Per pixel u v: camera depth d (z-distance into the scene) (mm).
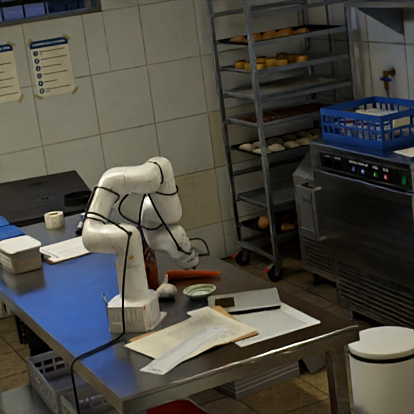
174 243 3120
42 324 3045
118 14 5768
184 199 6139
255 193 6092
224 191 6244
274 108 6054
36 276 3508
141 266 2901
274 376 4495
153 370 2616
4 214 4829
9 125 5611
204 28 6005
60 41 5651
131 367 2654
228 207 6275
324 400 4298
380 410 3671
